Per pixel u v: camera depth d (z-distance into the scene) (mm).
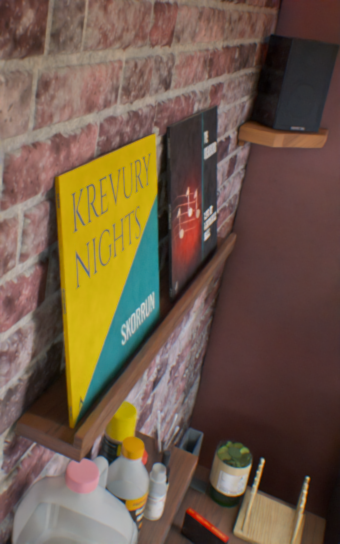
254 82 1660
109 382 849
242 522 1474
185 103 1090
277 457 2071
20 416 781
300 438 2020
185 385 1891
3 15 520
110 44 734
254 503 1536
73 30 637
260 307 1972
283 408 2020
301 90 1599
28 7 552
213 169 1299
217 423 2136
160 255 1203
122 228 857
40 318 749
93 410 766
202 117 1196
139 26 804
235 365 2056
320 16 1701
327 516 1977
